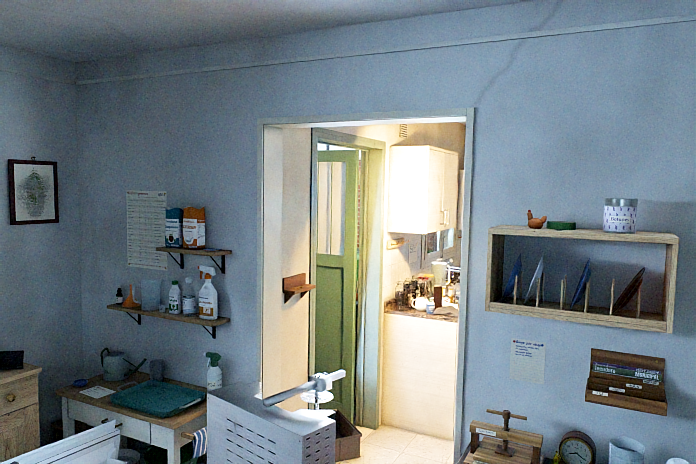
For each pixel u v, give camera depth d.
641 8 1.762
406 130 4.125
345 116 2.271
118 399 2.557
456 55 2.050
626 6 1.781
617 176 1.830
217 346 2.705
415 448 3.658
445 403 3.778
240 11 2.093
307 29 2.315
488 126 2.015
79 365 3.174
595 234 1.673
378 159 3.756
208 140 2.635
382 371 3.986
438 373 3.786
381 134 3.728
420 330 3.824
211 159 2.635
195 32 2.394
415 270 4.521
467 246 2.072
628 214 1.688
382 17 2.133
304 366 2.972
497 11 1.970
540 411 2.003
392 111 2.173
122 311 3.006
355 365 4.269
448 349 3.739
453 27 2.048
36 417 2.534
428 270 4.834
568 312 1.725
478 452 1.904
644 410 1.727
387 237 3.929
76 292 3.129
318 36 2.316
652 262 1.801
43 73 2.876
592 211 1.873
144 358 2.749
